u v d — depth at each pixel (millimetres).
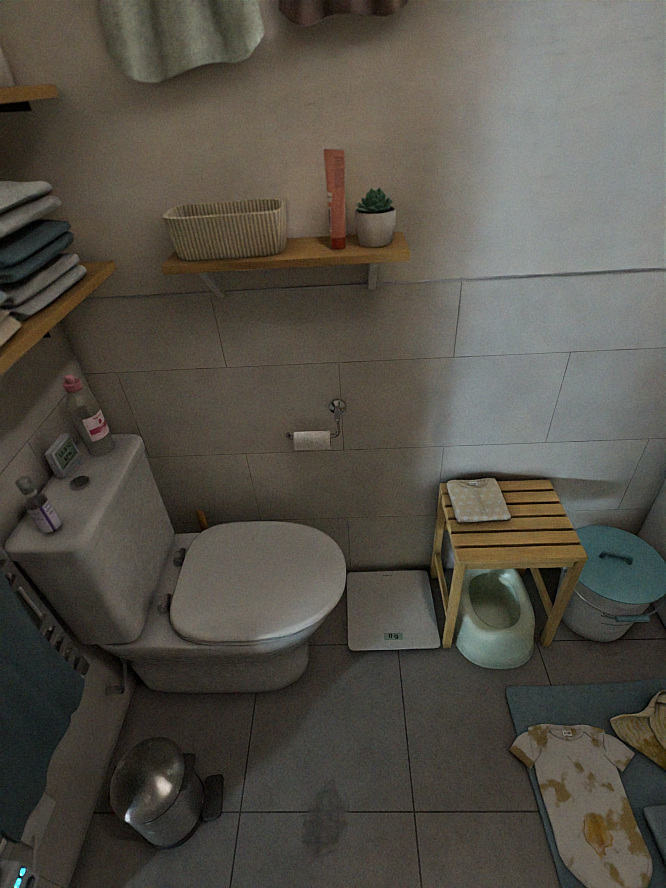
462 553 1283
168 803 1063
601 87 898
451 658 1524
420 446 1430
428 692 1447
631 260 1094
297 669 1450
